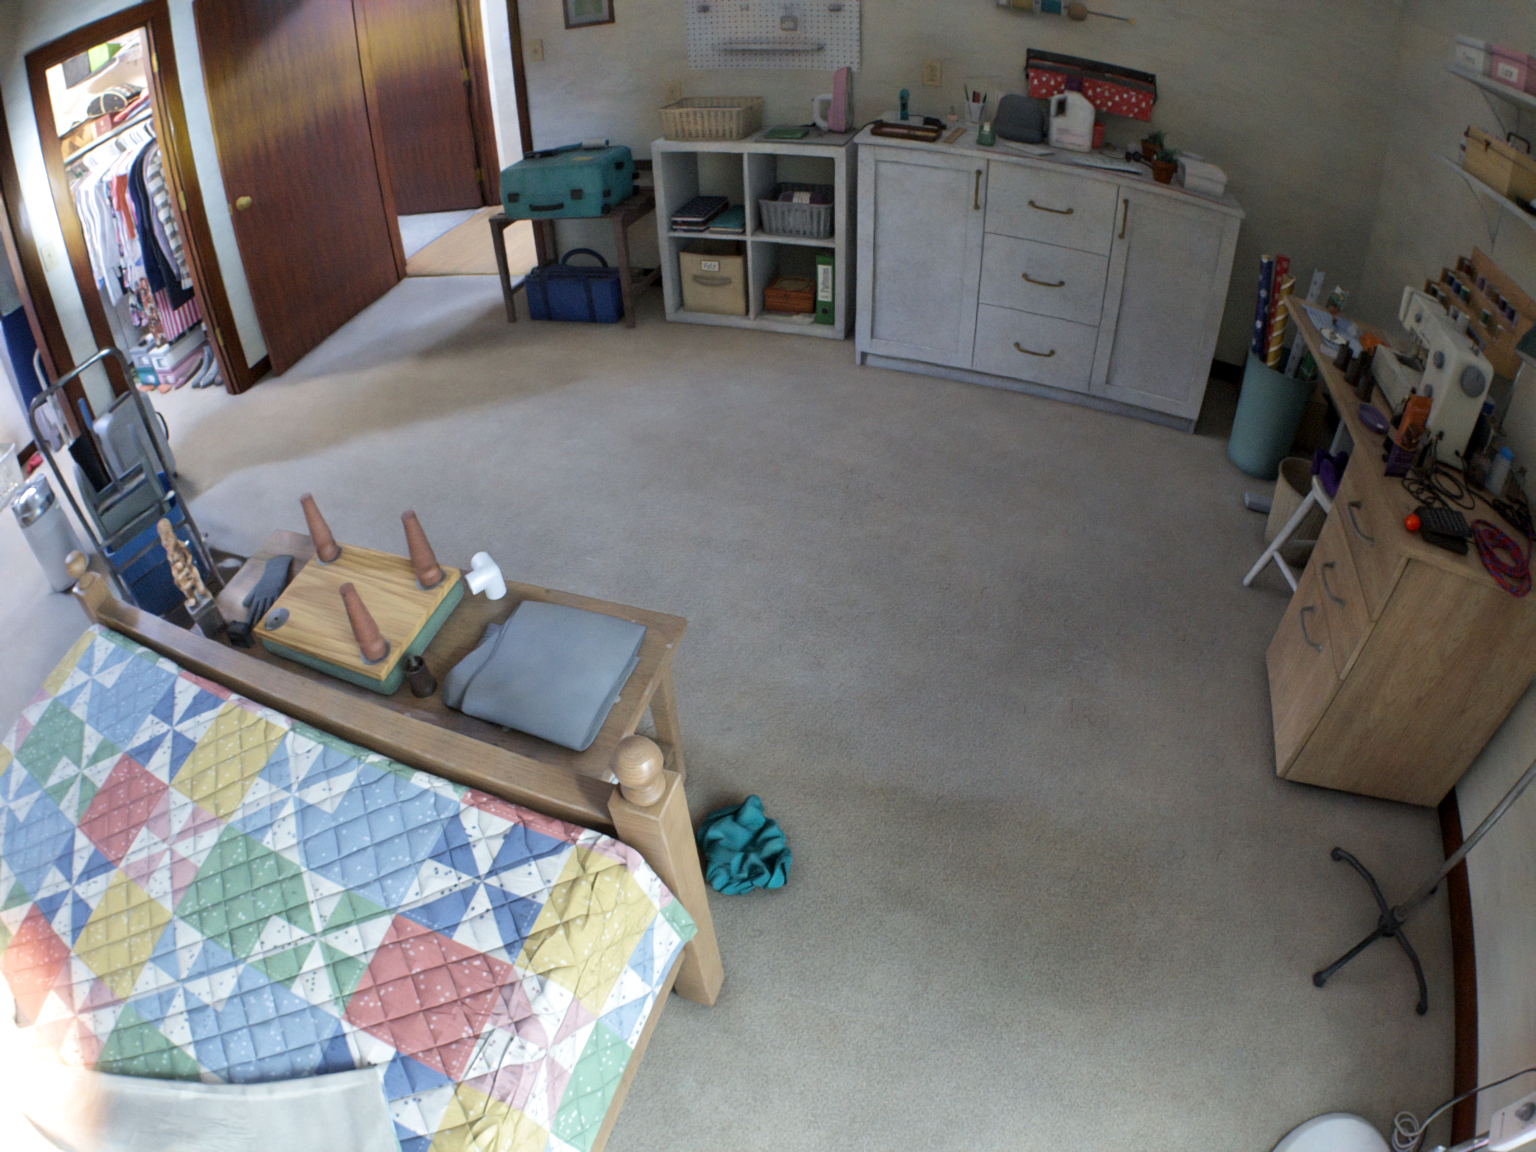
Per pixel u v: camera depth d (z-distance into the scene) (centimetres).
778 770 182.2
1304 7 177.6
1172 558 226.3
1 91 129.4
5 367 287.1
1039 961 148.1
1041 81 235.7
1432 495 128.1
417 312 366.5
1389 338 182.1
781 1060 137.4
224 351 311.2
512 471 262.7
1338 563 152.4
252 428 302.9
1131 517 239.2
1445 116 149.6
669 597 219.8
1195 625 207.7
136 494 177.8
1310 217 238.6
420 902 95.2
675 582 223.6
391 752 115.8
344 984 86.3
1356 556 142.4
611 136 312.7
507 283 330.2
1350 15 169.8
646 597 220.1
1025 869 162.6
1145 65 225.0
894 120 257.9
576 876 97.8
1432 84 152.1
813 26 254.0
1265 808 166.9
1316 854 156.6
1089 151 237.3
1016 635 207.3
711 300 324.1
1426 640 128.3
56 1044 71.0
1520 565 111.3
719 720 192.0
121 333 359.8
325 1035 81.1
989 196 237.5
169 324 320.0
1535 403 126.8
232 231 288.2
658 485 253.4
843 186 270.3
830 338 317.8
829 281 304.2
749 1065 136.8
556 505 248.8
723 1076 135.3
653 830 98.4
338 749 111.7
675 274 321.7
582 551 233.6
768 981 148.6
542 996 86.5
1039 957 148.7
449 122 442.1
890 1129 126.8
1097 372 268.9
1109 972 144.7
